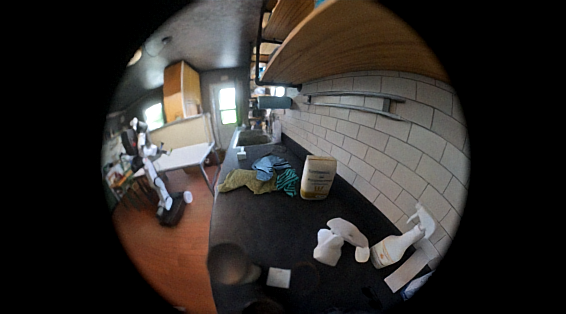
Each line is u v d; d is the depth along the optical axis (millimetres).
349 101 345
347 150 412
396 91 162
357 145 359
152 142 1067
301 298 125
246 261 126
